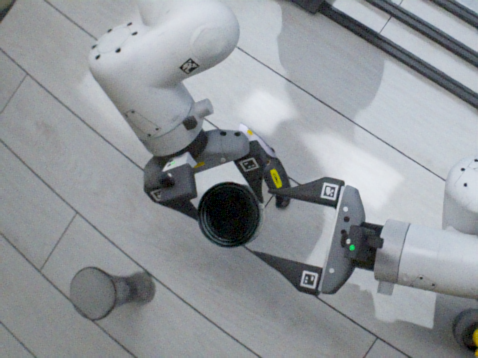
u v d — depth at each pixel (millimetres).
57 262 906
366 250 590
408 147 947
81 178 946
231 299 888
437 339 863
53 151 960
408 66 980
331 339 868
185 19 507
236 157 624
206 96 980
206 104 582
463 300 879
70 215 929
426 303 879
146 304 887
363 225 651
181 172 557
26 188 943
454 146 945
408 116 961
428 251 610
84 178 946
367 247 592
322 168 942
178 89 554
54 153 959
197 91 983
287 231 916
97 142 963
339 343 866
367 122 960
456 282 599
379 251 619
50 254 910
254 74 988
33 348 865
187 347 867
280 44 1001
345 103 970
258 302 886
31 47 1017
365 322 874
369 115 963
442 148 945
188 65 526
